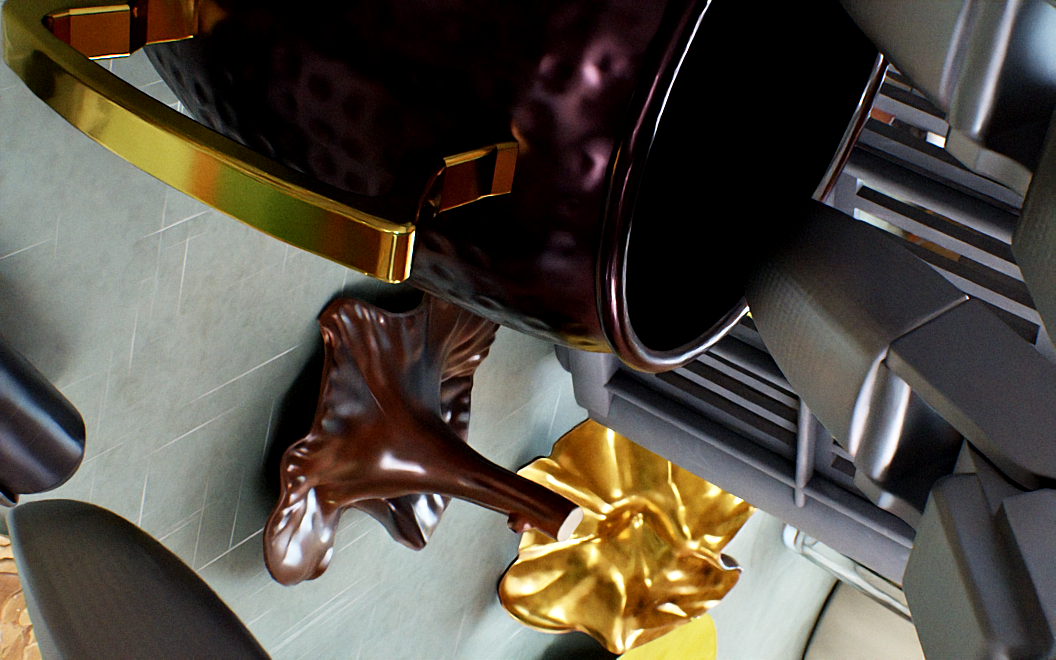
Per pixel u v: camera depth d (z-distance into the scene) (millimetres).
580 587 543
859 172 350
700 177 302
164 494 364
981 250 357
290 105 242
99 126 221
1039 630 189
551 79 220
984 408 206
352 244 207
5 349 278
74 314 314
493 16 221
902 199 747
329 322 384
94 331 320
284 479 377
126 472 349
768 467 460
